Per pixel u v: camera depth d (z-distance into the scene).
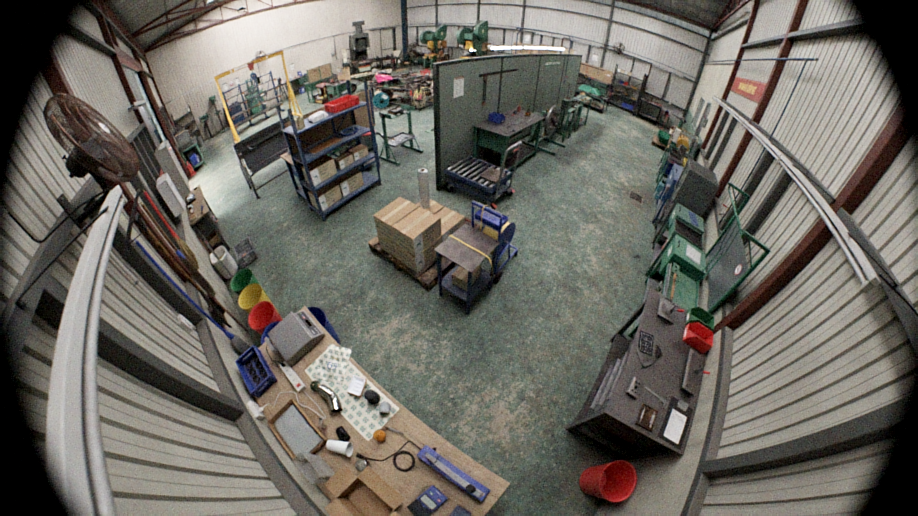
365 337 2.596
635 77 7.653
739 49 2.368
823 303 0.623
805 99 0.892
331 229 3.591
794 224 1.025
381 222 2.788
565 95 6.316
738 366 1.191
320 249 3.343
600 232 3.699
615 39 7.188
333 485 0.979
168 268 1.398
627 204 4.225
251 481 0.730
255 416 1.145
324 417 1.332
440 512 1.036
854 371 0.314
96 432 0.082
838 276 0.545
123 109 1.286
